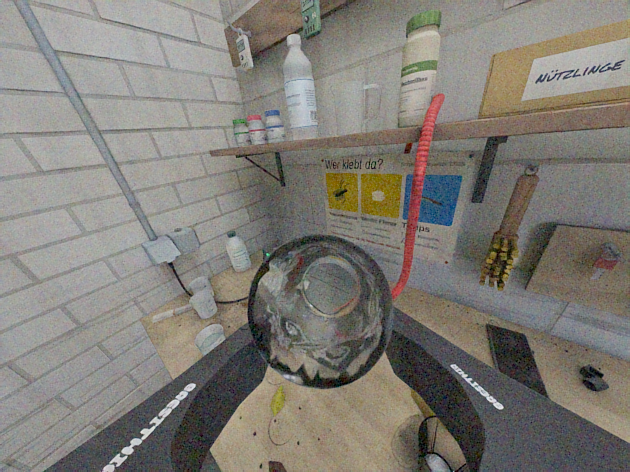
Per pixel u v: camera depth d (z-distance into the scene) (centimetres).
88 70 49.6
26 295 49.0
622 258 34.5
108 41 51.1
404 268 36.4
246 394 9.3
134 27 54.4
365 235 67.2
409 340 8.8
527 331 47.7
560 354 42.5
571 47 20.7
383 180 55.4
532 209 41.9
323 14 46.3
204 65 68.7
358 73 51.1
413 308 57.1
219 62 72.1
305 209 85.0
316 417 37.3
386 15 43.3
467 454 6.3
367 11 45.0
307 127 49.7
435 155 45.5
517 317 52.3
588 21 29.8
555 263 40.1
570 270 39.2
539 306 48.3
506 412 5.5
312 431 35.6
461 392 6.5
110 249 59.2
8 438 51.2
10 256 46.3
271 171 88.3
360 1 45.0
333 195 68.4
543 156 38.0
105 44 50.9
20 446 53.0
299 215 89.1
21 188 45.5
